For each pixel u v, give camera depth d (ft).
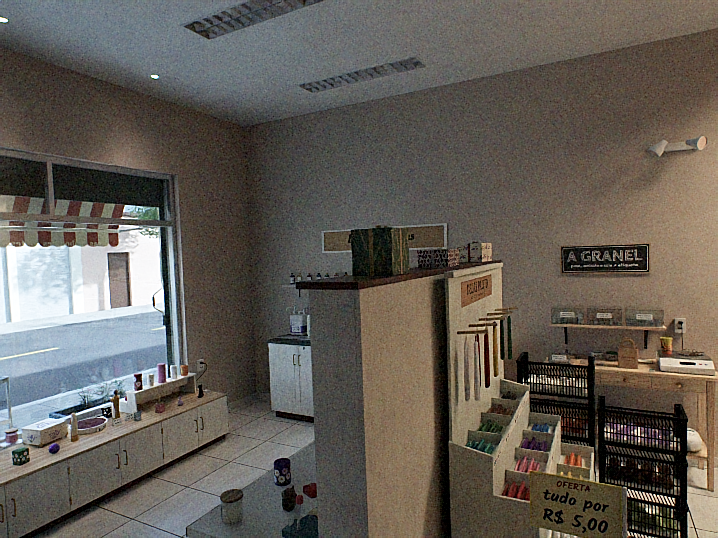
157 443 13.035
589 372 8.393
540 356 14.322
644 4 10.545
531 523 4.860
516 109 14.243
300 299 18.460
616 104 12.993
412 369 5.339
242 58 12.656
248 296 19.431
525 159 14.203
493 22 11.136
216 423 15.026
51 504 10.524
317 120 17.618
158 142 15.557
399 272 5.215
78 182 14.055
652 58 12.539
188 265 16.632
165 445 13.284
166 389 14.998
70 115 12.985
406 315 5.193
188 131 16.692
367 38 11.735
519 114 14.210
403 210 16.180
